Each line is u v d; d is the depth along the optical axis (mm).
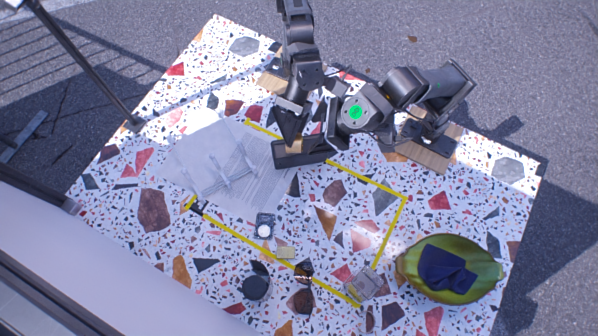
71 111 2161
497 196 1220
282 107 869
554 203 1978
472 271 1090
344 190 1222
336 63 2306
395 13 2465
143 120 1299
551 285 1818
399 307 1088
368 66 2301
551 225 1933
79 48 2333
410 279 1045
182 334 487
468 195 1220
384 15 2457
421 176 1244
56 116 2147
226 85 1371
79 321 183
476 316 1080
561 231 1921
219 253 1141
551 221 1941
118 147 1272
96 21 2417
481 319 1077
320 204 1204
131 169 1242
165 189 1217
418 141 1268
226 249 1146
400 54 2338
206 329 623
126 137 1287
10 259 213
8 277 183
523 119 2171
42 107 2169
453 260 1121
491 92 2239
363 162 1261
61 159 2046
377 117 688
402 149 1267
